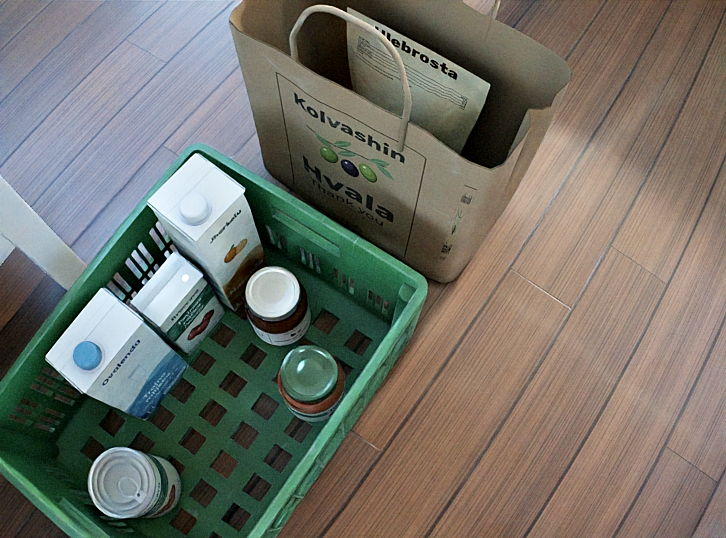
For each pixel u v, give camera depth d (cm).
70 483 67.7
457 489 73.2
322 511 72.4
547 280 82.0
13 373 58.5
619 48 95.8
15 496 72.2
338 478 73.7
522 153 63.4
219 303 75.7
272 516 54.3
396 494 73.0
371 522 71.9
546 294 81.4
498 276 82.2
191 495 72.8
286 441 74.0
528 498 72.7
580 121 90.6
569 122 90.5
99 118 90.8
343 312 79.3
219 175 60.8
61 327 62.1
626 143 89.4
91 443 74.8
